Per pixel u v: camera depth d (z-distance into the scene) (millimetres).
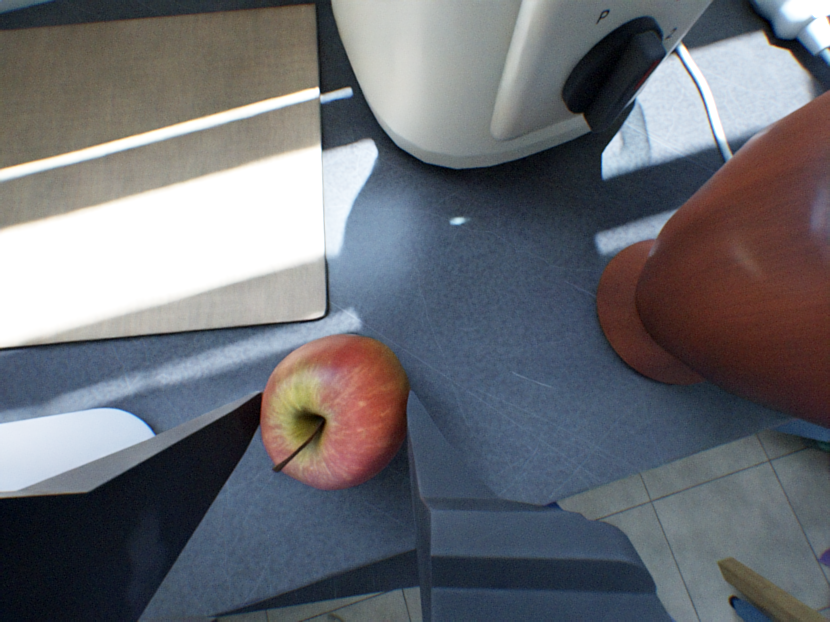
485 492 63
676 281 102
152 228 176
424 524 55
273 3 210
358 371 107
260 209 178
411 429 89
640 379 162
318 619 878
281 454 106
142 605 77
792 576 883
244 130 187
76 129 189
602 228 177
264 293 168
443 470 71
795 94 192
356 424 101
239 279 170
